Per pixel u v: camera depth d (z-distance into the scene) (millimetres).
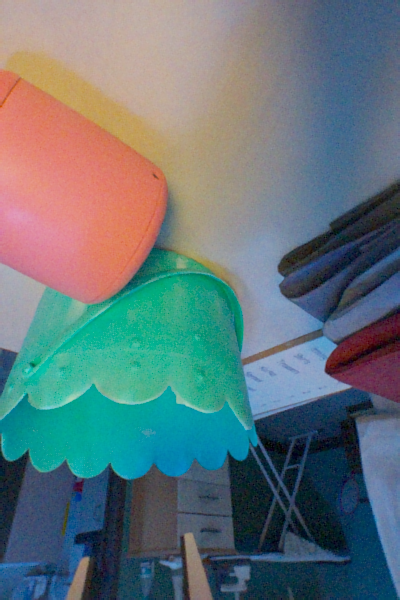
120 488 2212
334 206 253
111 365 208
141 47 174
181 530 1860
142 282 245
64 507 2607
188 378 215
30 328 265
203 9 163
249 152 219
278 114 201
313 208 254
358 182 238
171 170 227
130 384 202
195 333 240
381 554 2725
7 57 177
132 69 182
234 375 248
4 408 214
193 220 259
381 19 169
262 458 3187
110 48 174
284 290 282
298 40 173
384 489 604
